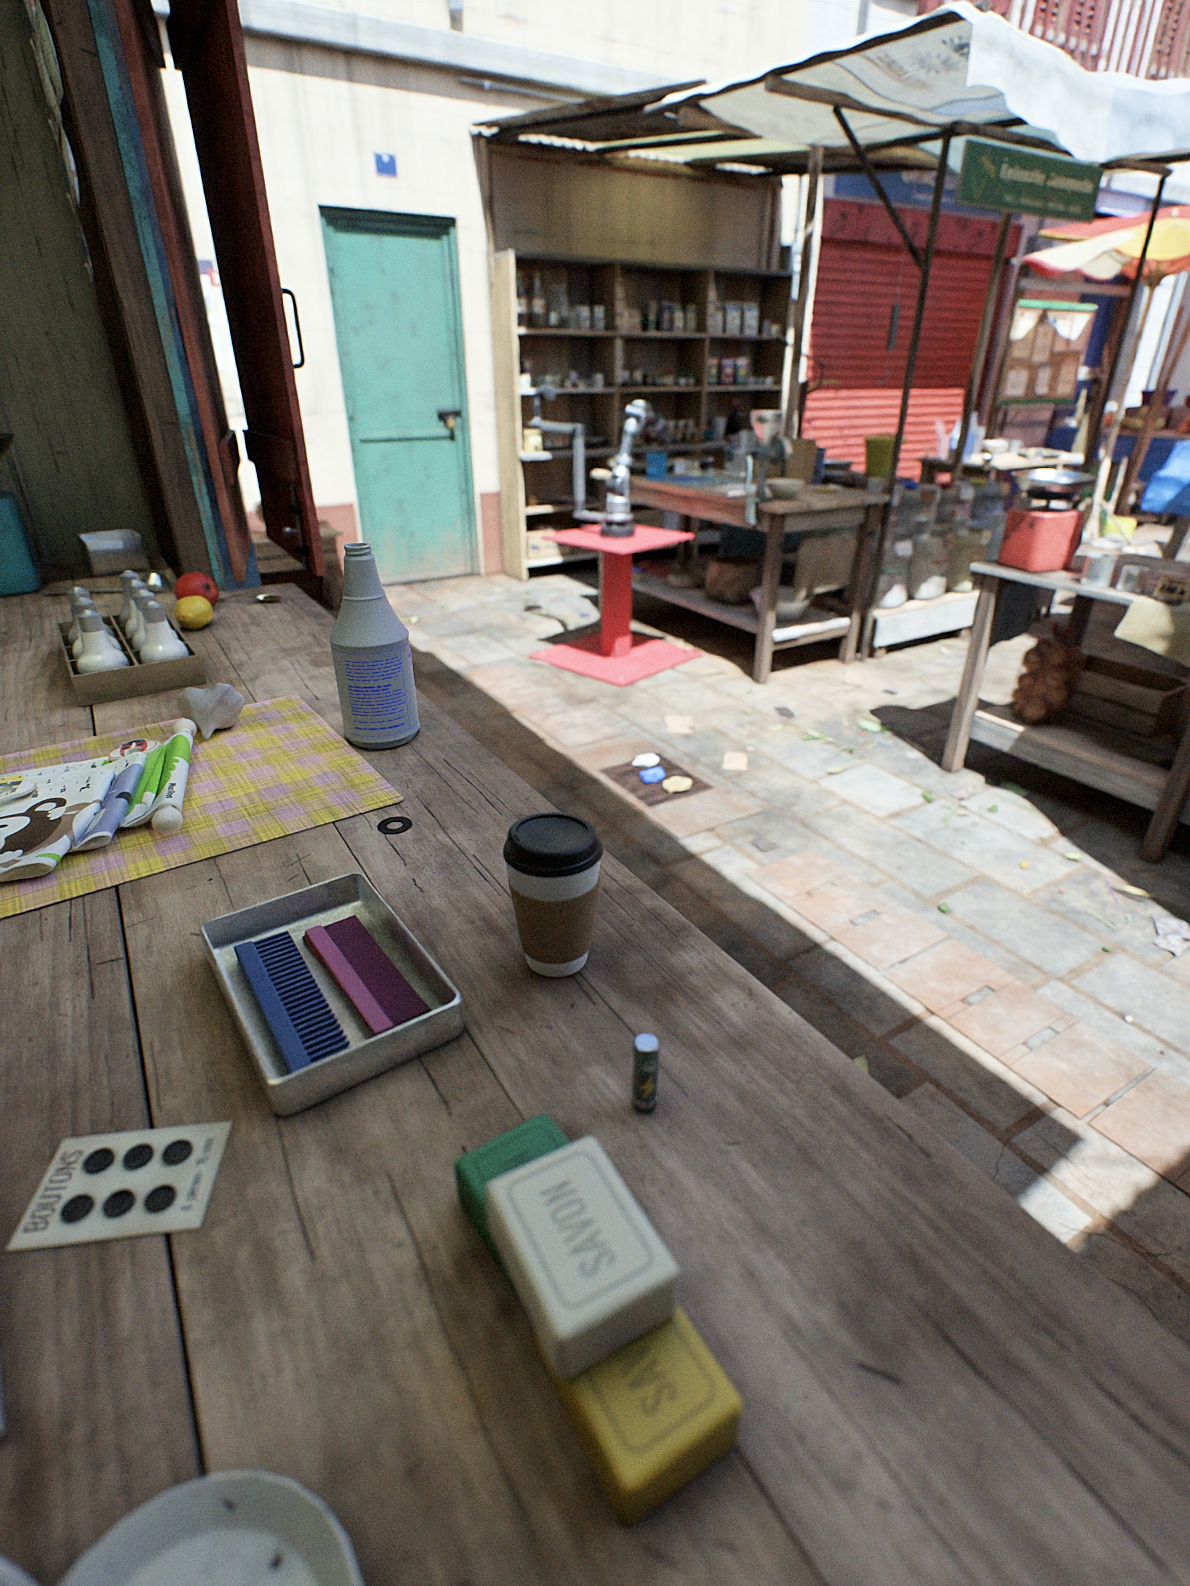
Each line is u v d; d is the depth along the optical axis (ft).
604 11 14.876
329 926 1.944
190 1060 1.616
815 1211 1.326
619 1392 0.997
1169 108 7.954
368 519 16.562
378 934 1.960
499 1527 0.962
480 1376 1.108
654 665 12.623
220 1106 1.515
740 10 16.119
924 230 20.720
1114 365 13.134
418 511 17.068
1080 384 26.776
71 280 5.277
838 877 7.429
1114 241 17.094
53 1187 1.360
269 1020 1.658
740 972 1.852
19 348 5.280
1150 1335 1.153
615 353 16.609
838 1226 1.303
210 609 4.267
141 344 4.331
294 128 13.230
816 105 9.150
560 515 18.499
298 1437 1.044
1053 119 7.177
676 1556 0.938
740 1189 1.362
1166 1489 0.992
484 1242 1.261
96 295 5.374
